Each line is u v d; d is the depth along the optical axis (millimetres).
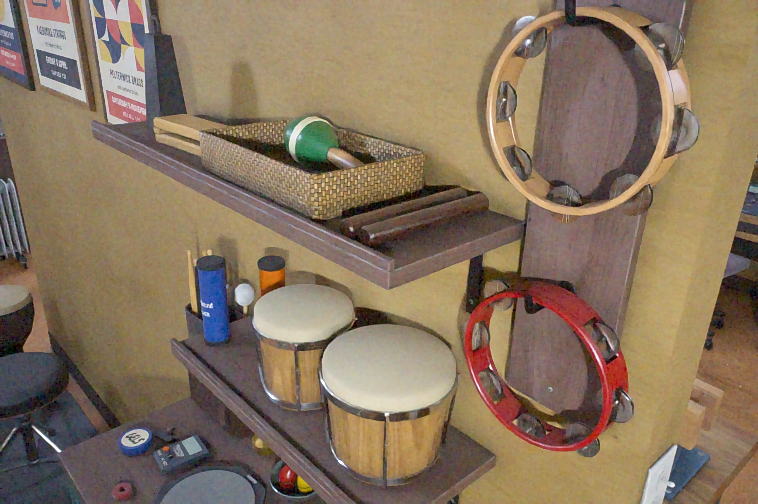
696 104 584
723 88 564
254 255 1328
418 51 828
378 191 790
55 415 2782
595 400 730
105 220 2055
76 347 2866
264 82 1129
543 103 683
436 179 862
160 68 1120
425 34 812
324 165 934
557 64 659
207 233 1480
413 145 880
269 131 994
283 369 957
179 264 1663
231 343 1172
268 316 950
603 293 686
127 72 1555
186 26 1297
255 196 789
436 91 822
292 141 909
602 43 616
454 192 790
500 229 735
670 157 563
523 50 639
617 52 608
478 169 801
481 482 953
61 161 2269
